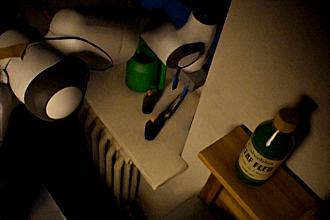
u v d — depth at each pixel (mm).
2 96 518
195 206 933
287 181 657
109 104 1172
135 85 1201
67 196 1781
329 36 497
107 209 1764
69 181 1839
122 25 619
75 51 558
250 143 582
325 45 509
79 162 1923
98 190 1828
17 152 1913
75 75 529
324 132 577
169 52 812
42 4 1504
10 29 567
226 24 662
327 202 640
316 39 517
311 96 568
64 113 541
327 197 634
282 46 574
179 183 1175
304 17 518
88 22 559
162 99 1221
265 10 572
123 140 1081
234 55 680
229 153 683
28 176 1043
